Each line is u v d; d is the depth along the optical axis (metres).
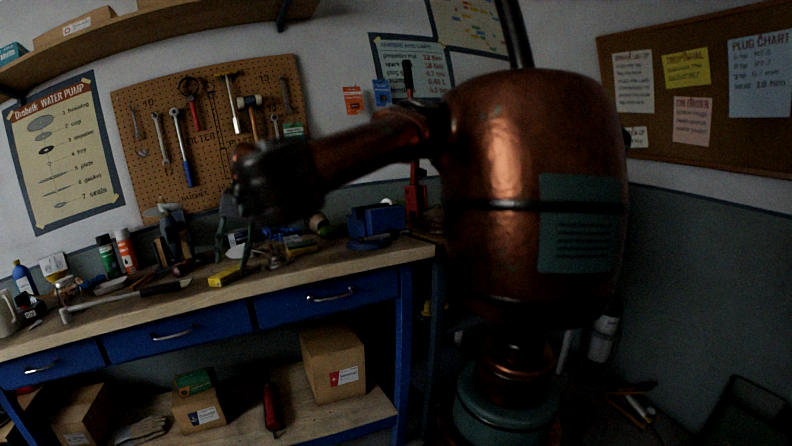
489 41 1.054
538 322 0.451
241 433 1.244
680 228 0.637
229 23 0.959
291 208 0.360
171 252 1.170
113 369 1.587
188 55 1.024
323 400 1.288
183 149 1.160
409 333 1.014
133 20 0.765
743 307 0.394
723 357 0.499
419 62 1.115
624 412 0.940
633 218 0.881
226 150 1.208
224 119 1.150
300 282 0.827
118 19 0.735
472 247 0.501
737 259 0.394
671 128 0.514
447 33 1.042
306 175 0.349
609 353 1.099
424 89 1.177
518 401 0.596
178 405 1.227
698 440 0.540
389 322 1.692
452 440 0.725
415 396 1.547
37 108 1.001
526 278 0.429
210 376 1.378
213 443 1.219
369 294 0.930
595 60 0.714
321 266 0.820
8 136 1.022
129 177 1.215
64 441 1.228
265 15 0.936
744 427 0.309
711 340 0.558
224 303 0.882
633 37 0.466
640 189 0.791
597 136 0.280
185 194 1.264
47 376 0.899
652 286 0.856
